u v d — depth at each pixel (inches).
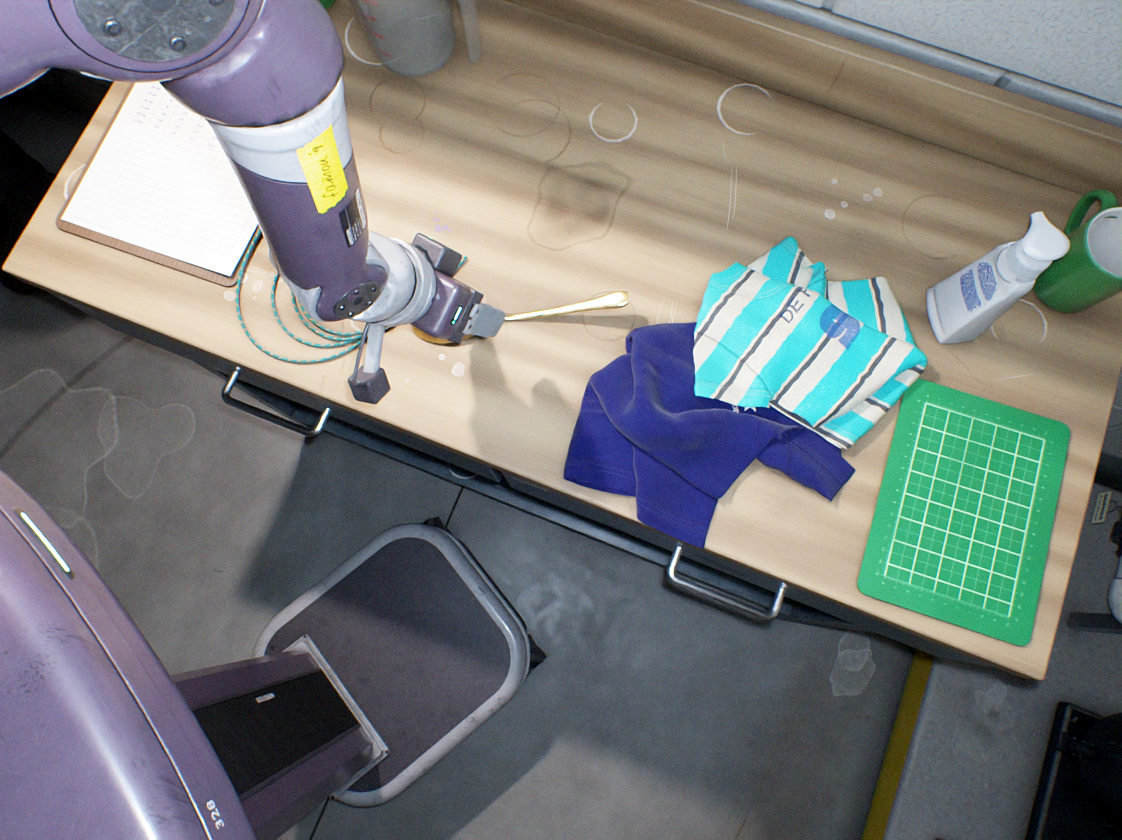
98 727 13.05
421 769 52.18
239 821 14.75
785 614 56.24
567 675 62.63
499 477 37.09
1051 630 29.09
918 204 33.09
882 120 33.49
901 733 59.22
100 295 32.38
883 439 30.78
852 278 32.34
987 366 31.44
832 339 30.84
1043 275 31.22
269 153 13.99
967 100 30.68
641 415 28.92
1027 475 30.28
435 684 53.23
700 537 29.85
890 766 58.94
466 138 33.94
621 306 30.76
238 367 33.82
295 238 16.90
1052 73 29.11
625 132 33.96
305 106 13.08
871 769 60.89
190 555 65.00
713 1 31.30
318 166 14.84
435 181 33.48
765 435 30.06
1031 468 30.34
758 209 33.08
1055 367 31.41
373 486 66.22
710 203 33.16
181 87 11.77
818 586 29.51
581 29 35.16
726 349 31.30
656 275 32.43
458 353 31.71
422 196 33.32
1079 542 60.11
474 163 33.66
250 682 41.99
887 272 32.39
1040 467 30.35
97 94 68.62
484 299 32.23
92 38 9.68
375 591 54.67
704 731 61.60
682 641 63.17
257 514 65.74
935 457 30.46
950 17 28.53
